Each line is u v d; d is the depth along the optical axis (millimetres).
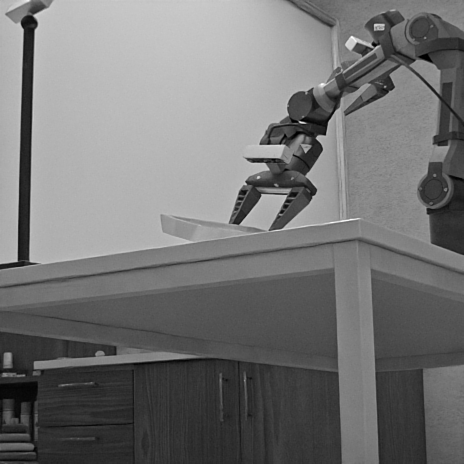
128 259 1543
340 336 1363
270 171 2000
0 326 1909
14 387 5030
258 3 2882
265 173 2018
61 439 4149
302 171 1999
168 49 2519
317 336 2386
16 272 1650
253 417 3806
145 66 2438
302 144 2011
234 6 2782
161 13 2516
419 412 4012
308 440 3686
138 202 2349
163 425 3984
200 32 2637
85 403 4177
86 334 2089
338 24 3203
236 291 1758
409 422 3928
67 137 2192
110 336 2144
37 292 1635
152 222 2378
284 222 1929
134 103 2386
